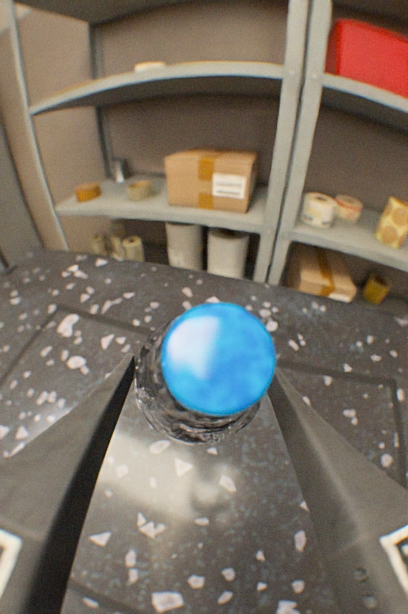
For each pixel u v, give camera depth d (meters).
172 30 0.492
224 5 0.391
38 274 0.705
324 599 0.166
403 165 0.655
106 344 0.514
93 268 0.724
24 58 0.538
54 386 0.427
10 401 0.384
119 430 0.379
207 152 0.672
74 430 0.051
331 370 0.480
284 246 0.648
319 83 0.320
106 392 0.070
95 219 1.293
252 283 0.684
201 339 0.054
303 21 0.222
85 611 0.139
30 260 0.772
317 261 0.844
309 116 0.383
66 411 0.392
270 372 0.054
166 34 0.507
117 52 0.571
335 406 0.420
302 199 0.820
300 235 0.611
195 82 0.454
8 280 0.683
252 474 0.335
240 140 0.810
